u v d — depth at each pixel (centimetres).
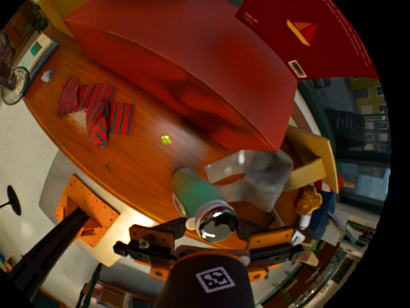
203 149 35.7
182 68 15.3
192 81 16.9
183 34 14.9
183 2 14.6
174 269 6.0
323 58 6.6
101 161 31.6
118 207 40.0
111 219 39.4
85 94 28.5
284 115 18.1
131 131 32.3
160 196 34.3
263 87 17.2
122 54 19.1
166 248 9.4
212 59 15.7
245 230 12.2
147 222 41.7
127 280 86.6
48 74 25.9
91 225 34.2
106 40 15.9
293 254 5.5
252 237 8.1
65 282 70.2
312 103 40.1
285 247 6.4
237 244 39.5
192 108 25.9
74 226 27.7
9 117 57.5
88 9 11.5
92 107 29.9
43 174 72.7
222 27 15.9
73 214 31.4
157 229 10.7
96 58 26.8
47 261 10.9
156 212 34.3
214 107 20.0
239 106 16.5
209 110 22.1
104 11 12.4
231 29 16.2
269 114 17.5
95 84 29.6
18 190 63.6
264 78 17.3
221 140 32.7
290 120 38.1
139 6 13.4
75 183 36.3
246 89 16.7
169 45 14.7
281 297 117.5
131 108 32.1
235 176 37.6
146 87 29.8
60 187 35.9
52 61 26.1
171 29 14.6
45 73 24.8
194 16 15.1
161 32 14.4
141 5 13.5
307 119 44.3
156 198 34.2
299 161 43.4
